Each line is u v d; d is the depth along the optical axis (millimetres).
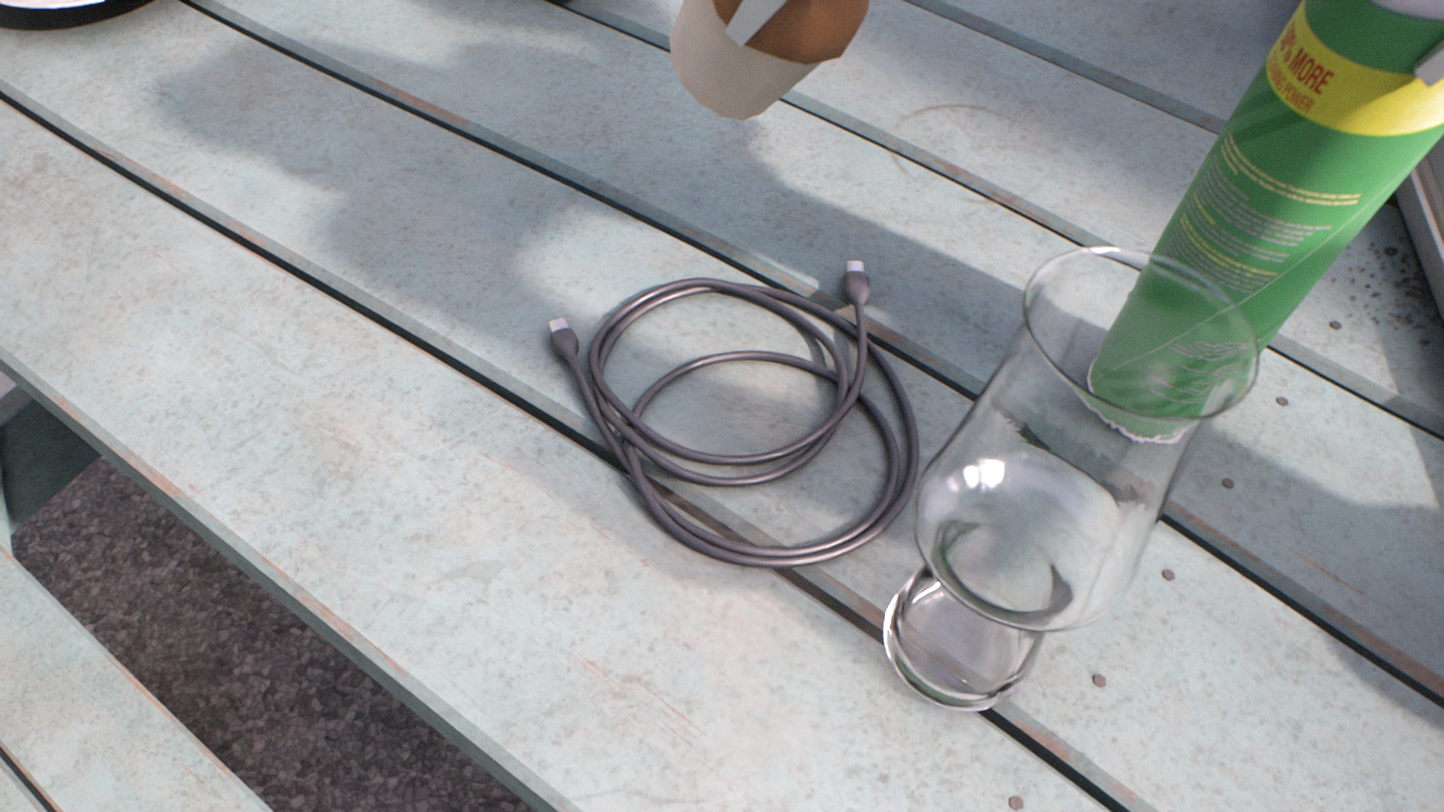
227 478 432
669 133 512
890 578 397
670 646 389
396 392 445
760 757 370
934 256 468
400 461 430
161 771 712
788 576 412
